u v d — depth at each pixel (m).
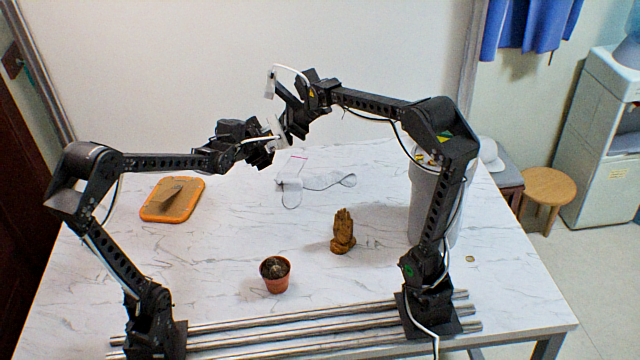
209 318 1.342
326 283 1.409
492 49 2.224
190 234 1.580
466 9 1.628
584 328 2.279
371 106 1.173
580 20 2.334
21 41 1.491
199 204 1.683
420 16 1.625
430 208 1.074
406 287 1.228
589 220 2.648
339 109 1.808
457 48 1.711
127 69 1.622
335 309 1.319
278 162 1.831
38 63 1.536
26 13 1.481
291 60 1.667
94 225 0.946
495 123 2.642
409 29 1.648
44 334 1.333
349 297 1.370
